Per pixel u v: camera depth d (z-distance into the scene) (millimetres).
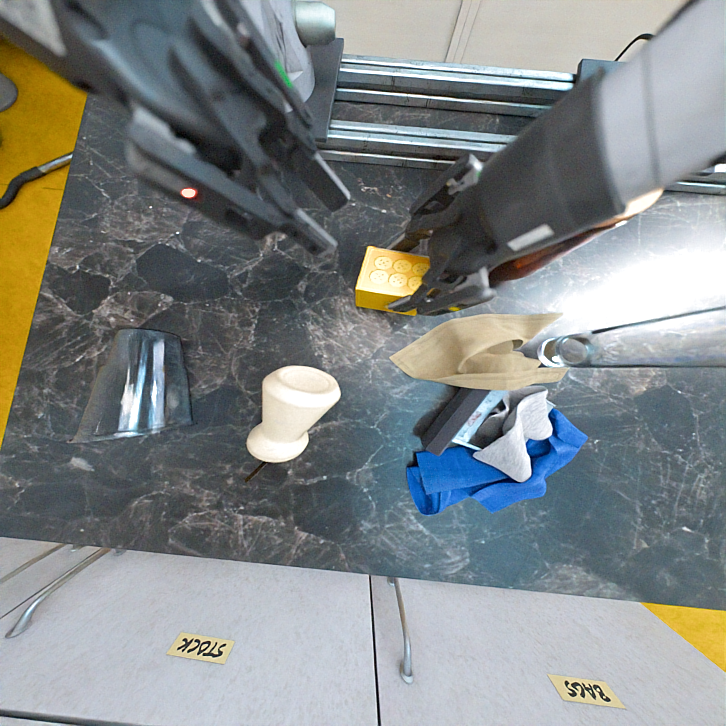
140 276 272
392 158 268
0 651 274
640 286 270
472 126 281
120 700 246
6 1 60
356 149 265
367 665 296
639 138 74
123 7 70
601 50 439
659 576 252
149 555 423
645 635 370
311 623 338
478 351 228
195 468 259
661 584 252
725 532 254
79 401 264
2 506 258
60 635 295
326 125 243
